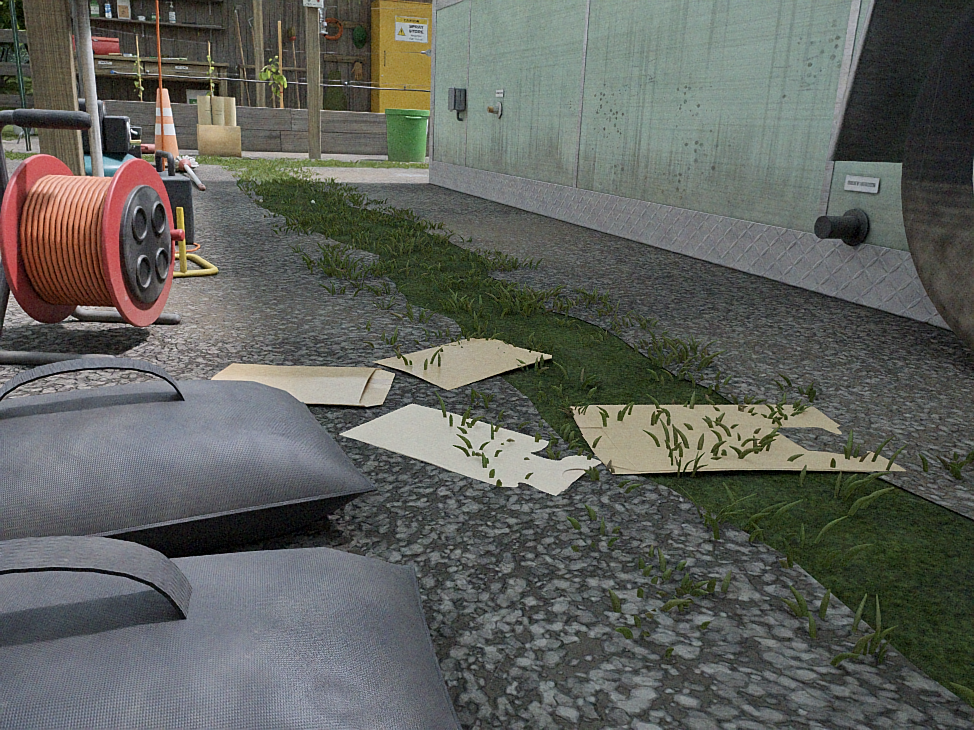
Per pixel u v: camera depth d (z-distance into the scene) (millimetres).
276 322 1335
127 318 1095
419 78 9983
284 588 409
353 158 6962
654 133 2379
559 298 1519
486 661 515
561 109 2939
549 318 1457
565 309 1527
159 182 1186
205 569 419
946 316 1248
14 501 540
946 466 851
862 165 1664
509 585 601
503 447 857
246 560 436
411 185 4322
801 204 1834
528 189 3250
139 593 387
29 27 1888
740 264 2041
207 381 718
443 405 934
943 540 704
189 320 1323
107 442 585
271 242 2172
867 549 682
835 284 1747
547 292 1604
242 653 355
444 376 1080
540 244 2359
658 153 2366
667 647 537
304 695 344
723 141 2081
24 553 355
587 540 672
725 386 1102
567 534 680
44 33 1902
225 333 1254
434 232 2515
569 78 2865
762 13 1915
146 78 9038
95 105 2038
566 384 1086
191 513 587
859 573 644
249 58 9676
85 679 335
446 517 700
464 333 1327
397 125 6689
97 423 601
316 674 354
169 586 371
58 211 1053
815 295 1773
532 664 514
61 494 553
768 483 804
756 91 1952
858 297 1689
